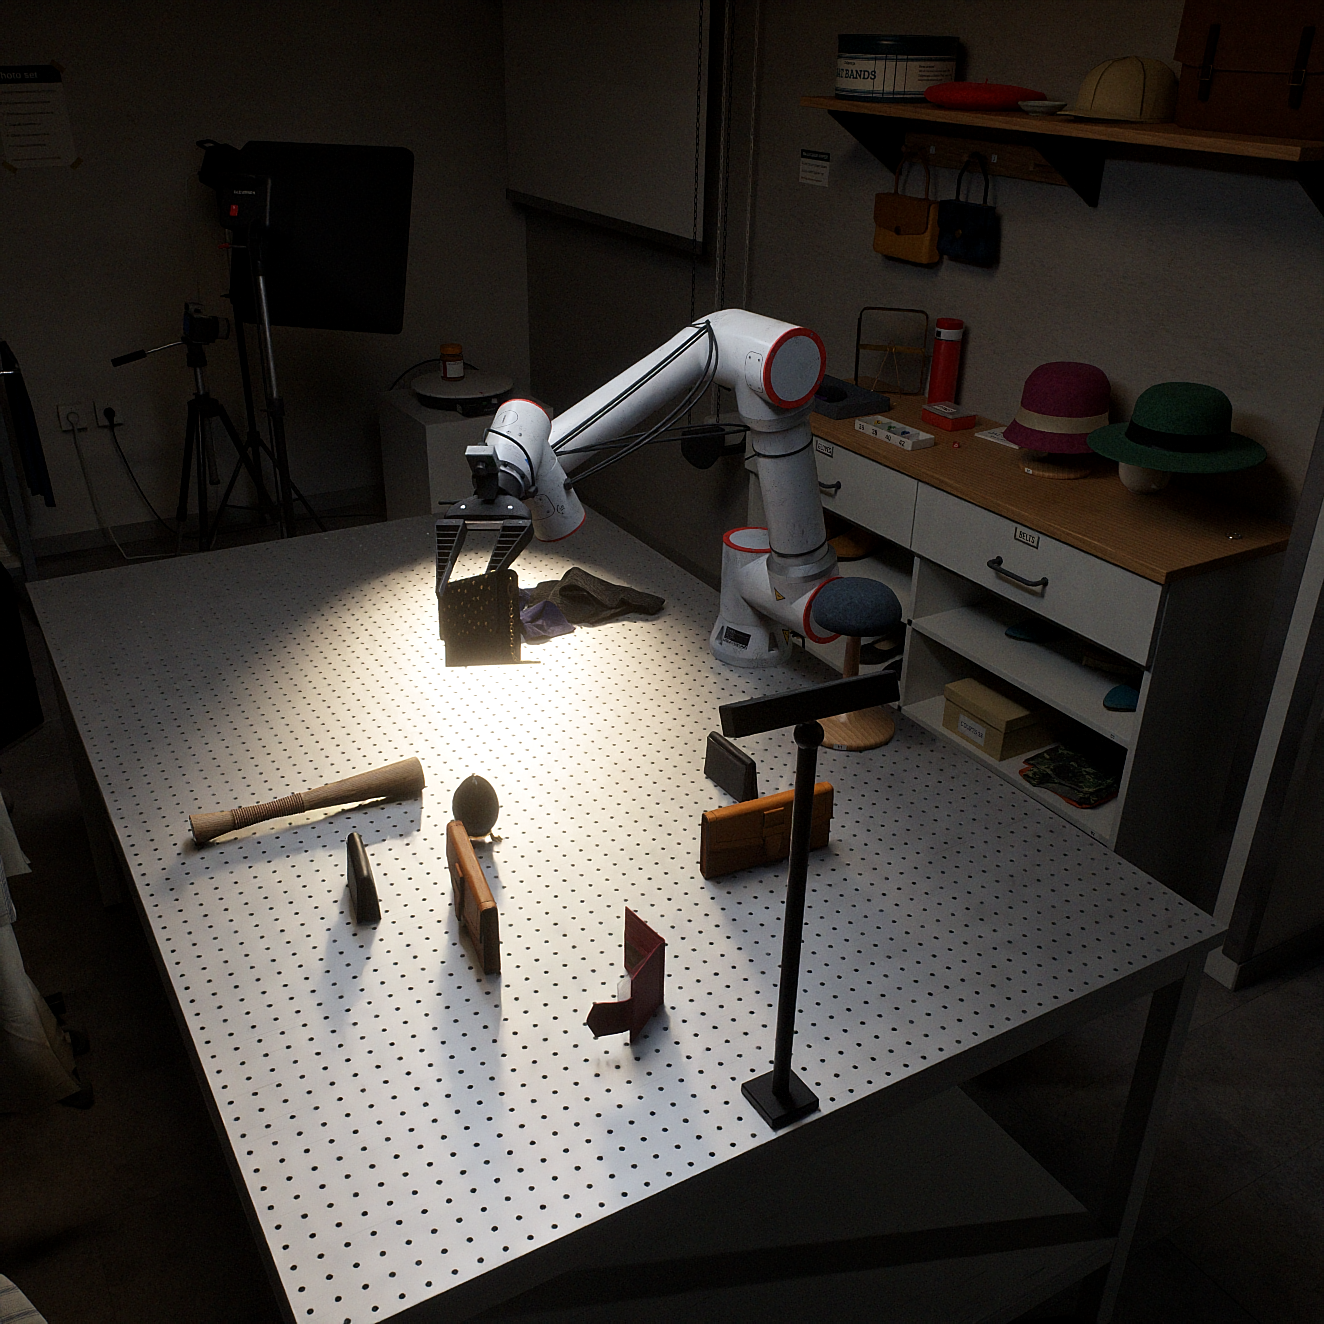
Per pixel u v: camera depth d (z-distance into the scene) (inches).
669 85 148.63
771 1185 76.42
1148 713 97.61
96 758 76.79
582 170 170.27
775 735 80.60
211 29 168.77
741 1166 51.47
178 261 177.96
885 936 63.22
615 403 72.99
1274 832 98.89
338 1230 47.54
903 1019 58.02
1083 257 111.16
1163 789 103.09
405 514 174.80
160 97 168.90
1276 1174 89.27
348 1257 46.53
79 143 166.30
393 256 126.59
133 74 166.30
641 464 186.56
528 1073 54.70
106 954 107.74
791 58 138.36
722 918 64.26
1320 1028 102.30
